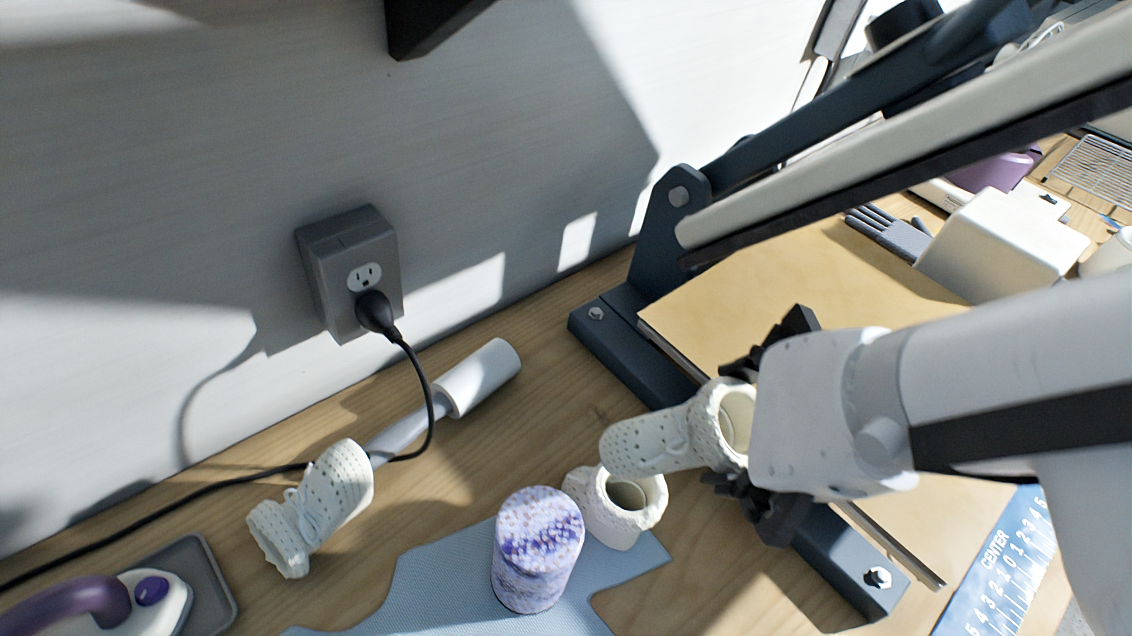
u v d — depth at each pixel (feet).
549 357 2.576
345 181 1.733
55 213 1.298
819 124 1.878
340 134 1.627
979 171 3.640
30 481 1.677
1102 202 4.223
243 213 1.583
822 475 1.066
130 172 1.341
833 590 2.059
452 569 1.918
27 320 1.400
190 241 1.534
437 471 2.148
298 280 1.847
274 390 2.082
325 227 1.741
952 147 1.242
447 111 1.820
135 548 1.839
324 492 1.767
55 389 1.550
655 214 2.465
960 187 3.753
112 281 1.468
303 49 1.420
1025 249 2.397
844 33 2.990
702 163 3.154
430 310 2.389
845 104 1.791
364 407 2.281
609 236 2.982
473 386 2.241
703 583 2.012
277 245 1.716
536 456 2.246
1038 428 0.704
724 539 2.129
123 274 1.475
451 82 1.763
